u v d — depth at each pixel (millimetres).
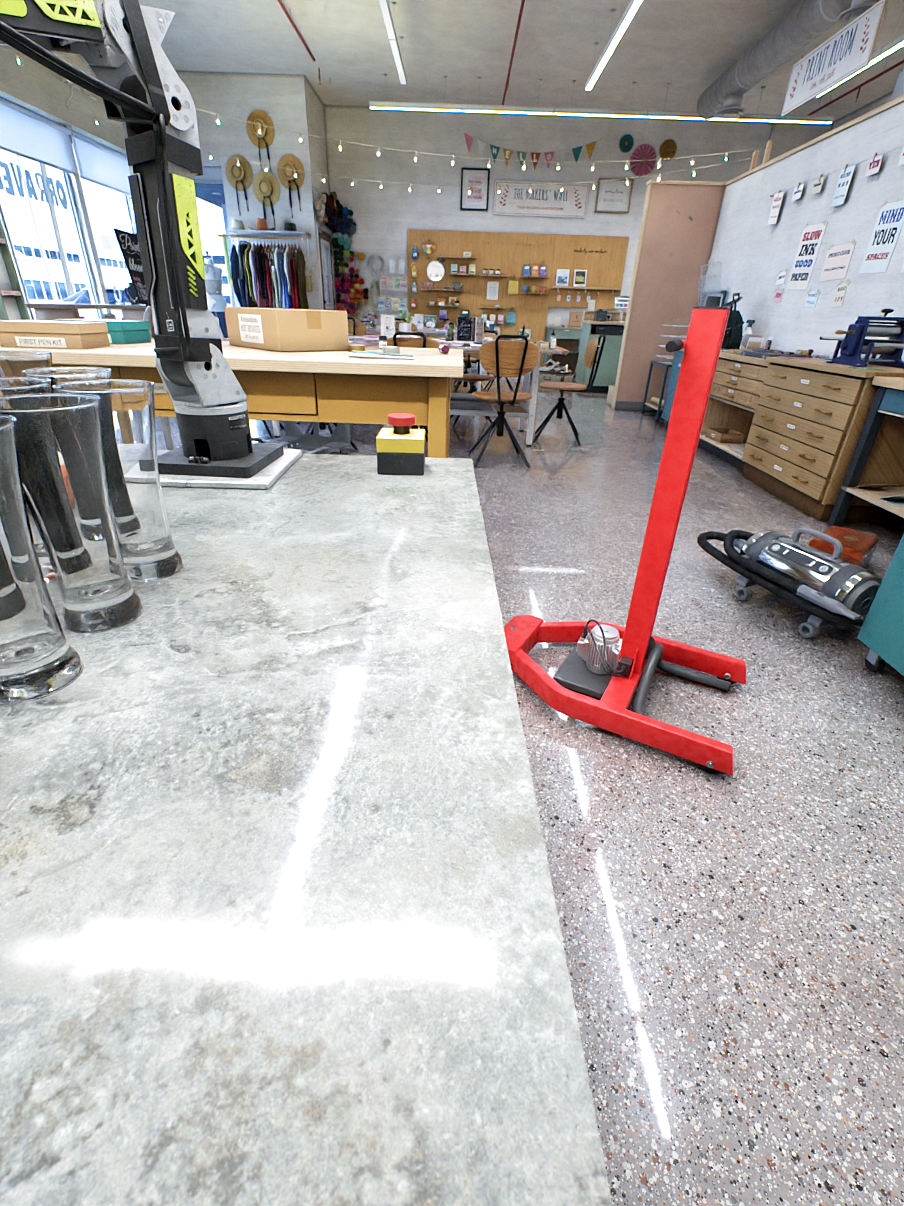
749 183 4962
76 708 321
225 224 9972
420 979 196
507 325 9553
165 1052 175
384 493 713
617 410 6411
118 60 578
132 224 7043
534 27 5806
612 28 5773
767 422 3511
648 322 5997
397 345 3451
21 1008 185
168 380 718
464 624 420
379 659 375
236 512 631
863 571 1783
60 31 489
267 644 387
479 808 265
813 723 1498
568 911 1005
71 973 195
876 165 3390
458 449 4345
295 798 267
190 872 231
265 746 298
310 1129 160
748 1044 828
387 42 6241
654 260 5723
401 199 8777
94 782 272
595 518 2962
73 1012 184
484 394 3793
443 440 1485
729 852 1127
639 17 5543
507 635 1682
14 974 194
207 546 540
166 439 2446
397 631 408
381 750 298
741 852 1127
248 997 190
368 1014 186
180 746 296
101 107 6160
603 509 3105
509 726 318
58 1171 150
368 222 8931
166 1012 185
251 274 7908
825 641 1887
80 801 261
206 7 5632
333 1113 163
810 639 1896
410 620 423
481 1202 148
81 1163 152
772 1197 684
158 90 559
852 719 1518
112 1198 146
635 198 8712
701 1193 686
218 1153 155
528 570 2335
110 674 351
